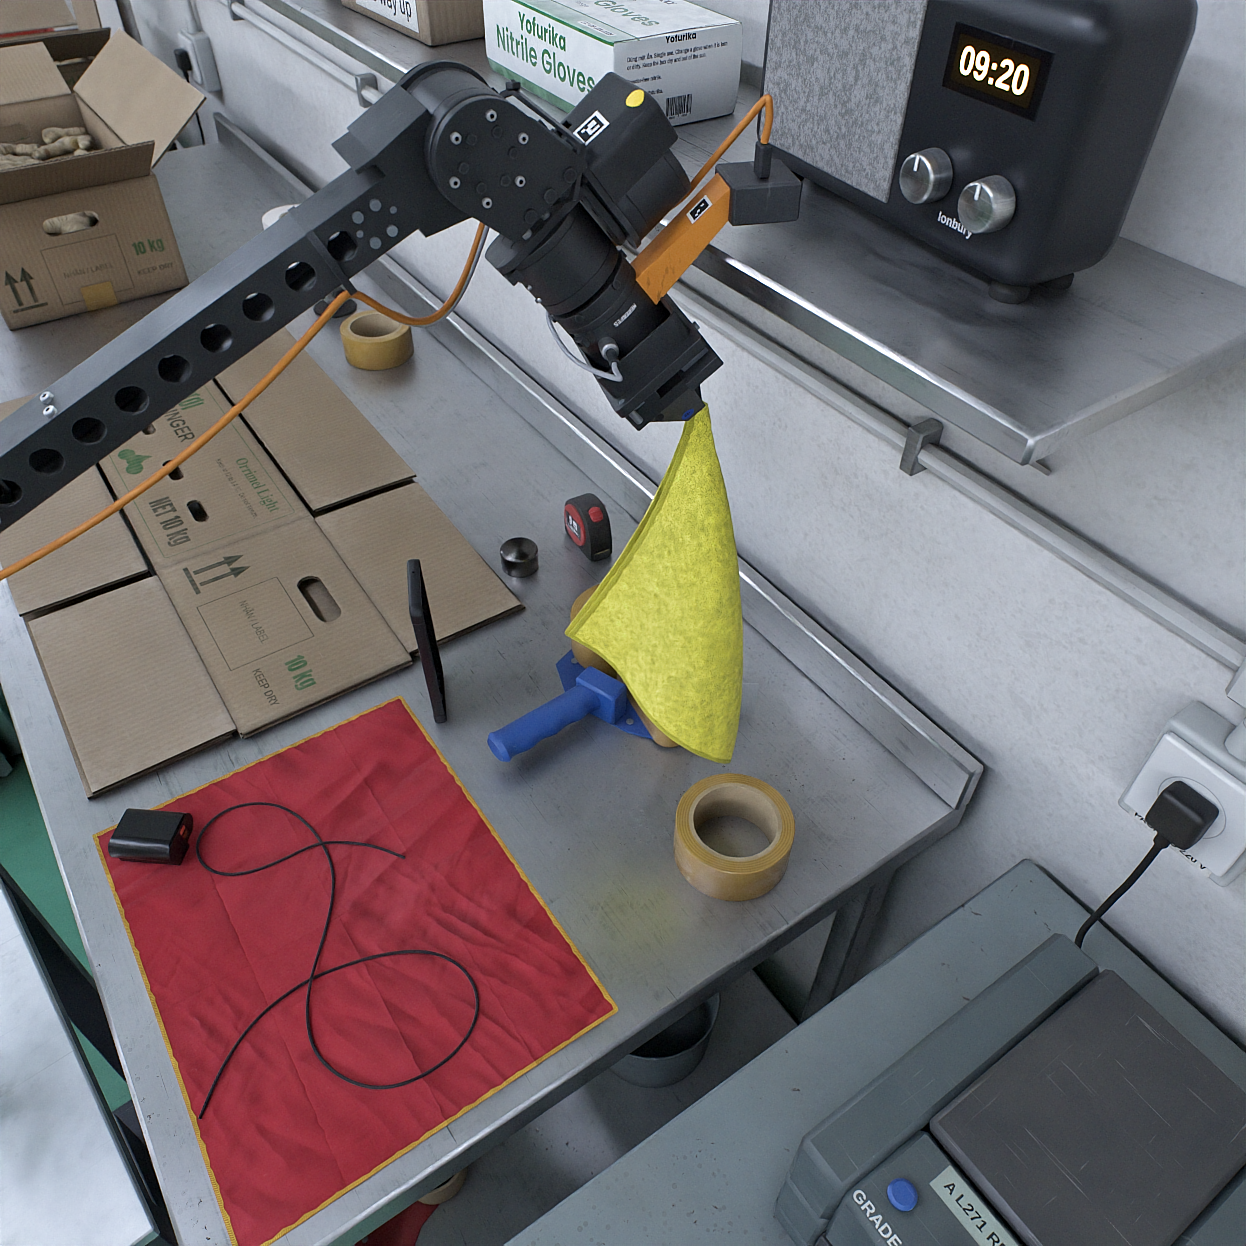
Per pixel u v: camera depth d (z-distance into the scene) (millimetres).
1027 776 911
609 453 1267
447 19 912
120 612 1099
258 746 995
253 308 536
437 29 912
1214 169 577
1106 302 568
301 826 926
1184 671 727
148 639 1074
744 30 839
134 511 1225
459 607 1127
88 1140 771
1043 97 483
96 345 1564
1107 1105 602
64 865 894
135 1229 728
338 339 1589
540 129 503
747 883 856
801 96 624
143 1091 755
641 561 778
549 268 565
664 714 846
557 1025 795
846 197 630
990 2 492
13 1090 797
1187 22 475
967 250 557
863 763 990
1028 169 505
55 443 501
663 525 748
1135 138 506
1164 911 836
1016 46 485
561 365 1362
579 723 1022
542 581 1179
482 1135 738
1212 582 681
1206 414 638
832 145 615
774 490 1064
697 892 884
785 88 634
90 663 1048
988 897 884
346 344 1509
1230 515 651
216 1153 724
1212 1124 595
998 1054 633
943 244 572
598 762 987
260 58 1903
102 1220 732
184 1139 731
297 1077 763
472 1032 790
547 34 771
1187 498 672
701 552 750
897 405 863
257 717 1006
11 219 1503
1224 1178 575
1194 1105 603
